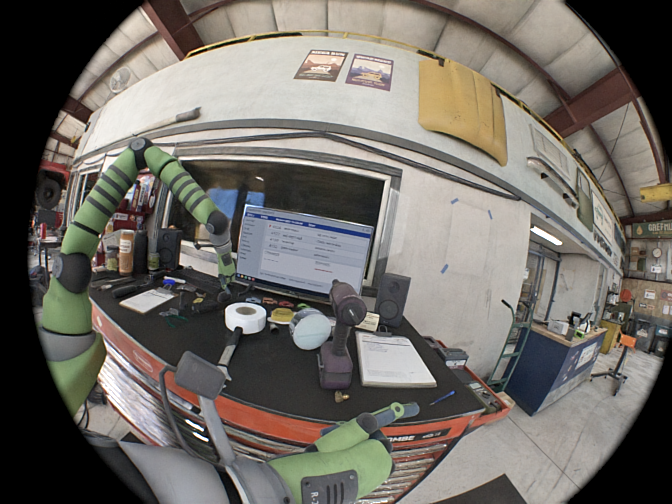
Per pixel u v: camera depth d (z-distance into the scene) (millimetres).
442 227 1351
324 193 3372
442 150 1321
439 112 1178
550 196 1447
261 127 1201
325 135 1229
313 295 887
